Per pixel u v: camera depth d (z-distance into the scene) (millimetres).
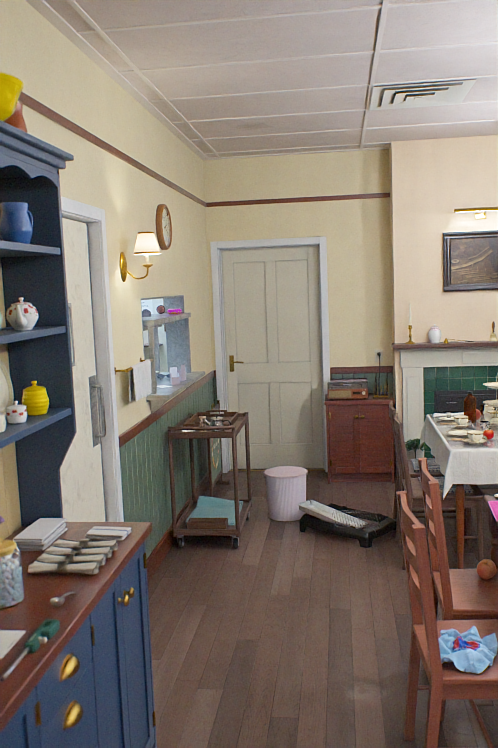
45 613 1866
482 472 4072
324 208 6382
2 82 1947
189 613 3873
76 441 3371
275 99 4478
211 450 5908
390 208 6278
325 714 2918
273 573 4366
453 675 2324
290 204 6413
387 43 3500
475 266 5968
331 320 6490
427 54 3694
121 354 3913
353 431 6192
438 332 5992
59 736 1770
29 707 1608
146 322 4392
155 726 2646
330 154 6321
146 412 4385
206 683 3181
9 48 2649
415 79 4148
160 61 3636
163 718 2935
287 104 4613
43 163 2300
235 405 6799
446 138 5905
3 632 1767
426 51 3644
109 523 2570
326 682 3151
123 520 3828
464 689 2316
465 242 5955
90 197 3482
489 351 6016
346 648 3438
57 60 3108
